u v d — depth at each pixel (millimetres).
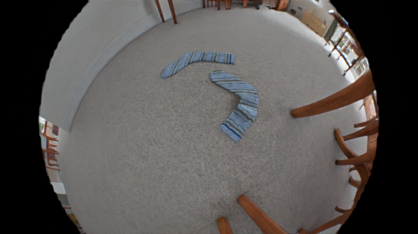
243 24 535
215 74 372
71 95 302
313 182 234
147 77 403
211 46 440
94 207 195
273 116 325
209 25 528
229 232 165
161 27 585
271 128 314
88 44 227
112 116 358
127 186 271
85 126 359
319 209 167
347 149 163
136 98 373
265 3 619
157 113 347
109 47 434
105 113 368
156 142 318
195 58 405
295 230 161
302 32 627
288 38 503
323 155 260
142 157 304
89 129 350
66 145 324
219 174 284
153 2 384
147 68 422
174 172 289
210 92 360
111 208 224
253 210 173
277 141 300
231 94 354
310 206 195
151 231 210
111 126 344
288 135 303
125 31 450
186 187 275
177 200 262
